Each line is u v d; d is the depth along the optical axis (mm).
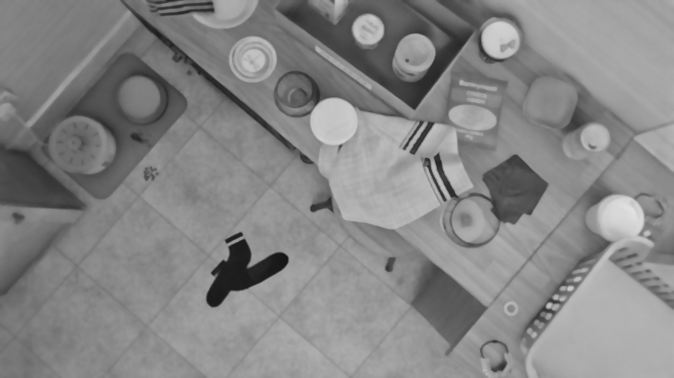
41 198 2102
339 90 1547
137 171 2451
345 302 2424
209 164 2452
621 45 1273
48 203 2111
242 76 1531
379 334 2417
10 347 2418
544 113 1538
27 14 1899
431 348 2414
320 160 1537
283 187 2447
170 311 2423
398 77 1542
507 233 1529
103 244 2437
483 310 1542
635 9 1143
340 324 2420
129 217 2442
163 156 2454
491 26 1471
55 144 2345
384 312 2422
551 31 1425
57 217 2188
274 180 2448
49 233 2247
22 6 1855
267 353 2414
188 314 2423
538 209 1531
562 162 1537
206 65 1551
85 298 2427
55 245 2437
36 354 2416
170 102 2462
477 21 1556
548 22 1401
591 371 1507
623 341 1511
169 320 2422
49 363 2414
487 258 1526
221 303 2418
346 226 1780
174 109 2460
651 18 1132
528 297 1521
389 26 1551
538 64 1550
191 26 1556
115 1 2249
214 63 1551
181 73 2471
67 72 2324
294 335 2418
